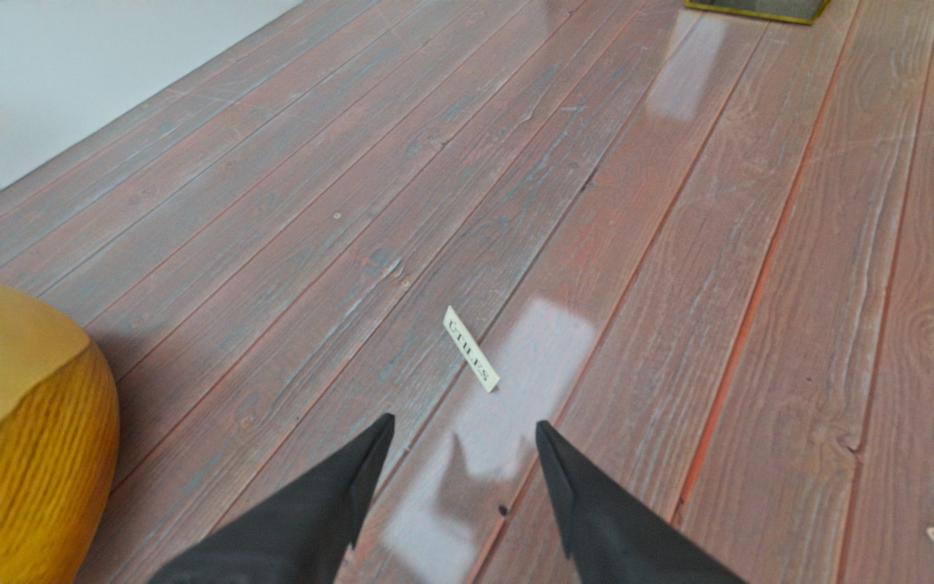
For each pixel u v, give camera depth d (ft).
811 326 0.688
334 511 0.236
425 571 0.560
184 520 0.629
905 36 1.092
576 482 0.277
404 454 0.647
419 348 0.745
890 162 0.863
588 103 1.083
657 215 0.853
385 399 0.699
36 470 0.483
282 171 1.066
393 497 0.615
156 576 0.175
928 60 1.028
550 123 1.054
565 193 0.915
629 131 1.005
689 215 0.844
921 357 0.642
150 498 0.652
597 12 1.339
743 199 0.851
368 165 1.042
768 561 0.526
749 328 0.698
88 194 1.102
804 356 0.662
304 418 0.697
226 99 1.293
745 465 0.587
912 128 0.908
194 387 0.751
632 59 1.171
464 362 0.721
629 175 0.924
